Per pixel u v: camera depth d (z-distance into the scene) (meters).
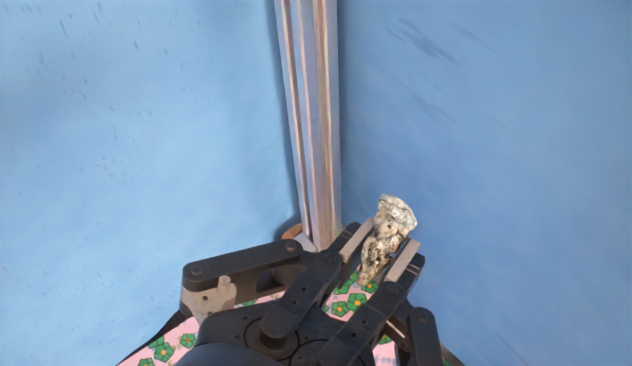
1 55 0.328
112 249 0.512
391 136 0.480
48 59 0.352
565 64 0.292
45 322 0.503
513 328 0.492
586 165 0.319
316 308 0.280
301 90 0.462
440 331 0.616
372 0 0.394
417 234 0.539
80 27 0.350
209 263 0.285
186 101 0.445
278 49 0.481
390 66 0.423
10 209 0.401
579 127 0.308
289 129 0.567
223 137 0.500
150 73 0.408
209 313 0.271
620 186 0.303
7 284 0.442
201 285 0.278
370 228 0.329
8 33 0.323
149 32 0.382
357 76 0.472
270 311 0.261
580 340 0.412
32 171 0.395
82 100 0.390
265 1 0.438
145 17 0.372
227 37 0.436
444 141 0.422
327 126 0.511
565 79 0.298
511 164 0.375
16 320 0.480
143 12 0.368
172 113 0.447
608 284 0.352
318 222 0.617
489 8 0.314
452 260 0.510
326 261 0.302
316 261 0.301
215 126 0.484
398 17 0.382
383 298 0.291
